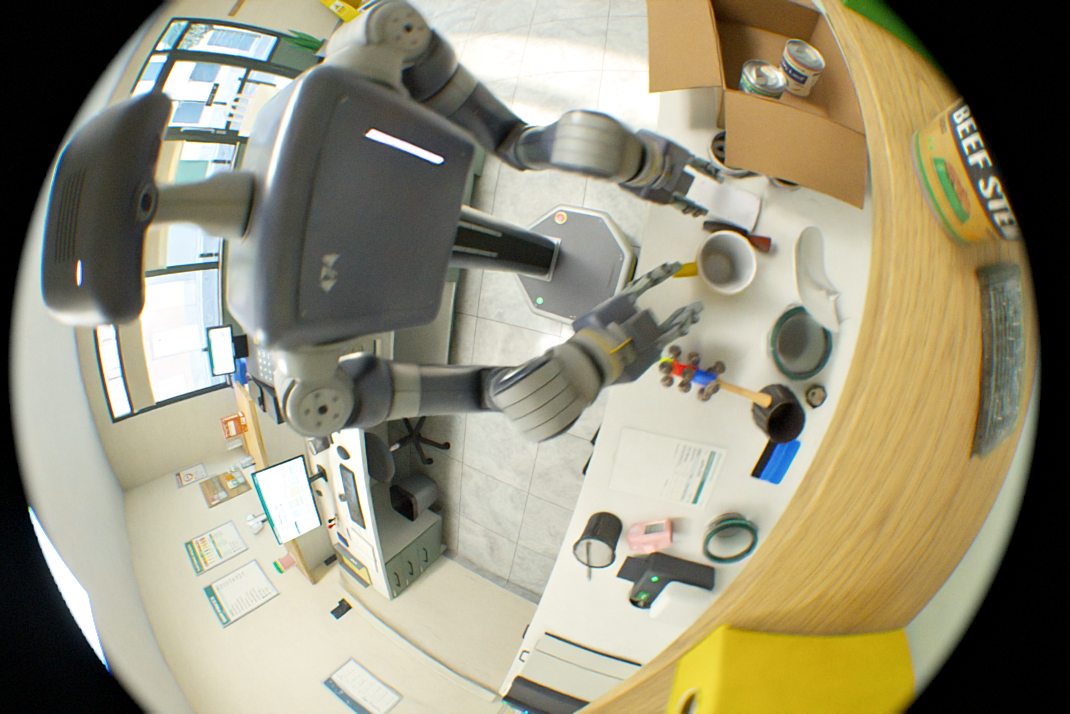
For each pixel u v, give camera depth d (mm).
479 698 1162
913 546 69
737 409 477
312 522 1434
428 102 303
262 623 1129
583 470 751
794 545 124
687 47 266
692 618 456
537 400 259
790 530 128
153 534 1102
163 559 993
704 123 384
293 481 1298
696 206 375
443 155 307
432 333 1776
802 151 251
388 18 155
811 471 130
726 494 509
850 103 167
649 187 306
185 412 2054
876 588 85
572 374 289
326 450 1502
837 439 113
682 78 296
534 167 413
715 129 379
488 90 338
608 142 232
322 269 242
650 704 203
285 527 1267
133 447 1371
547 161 309
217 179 147
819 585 114
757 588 137
